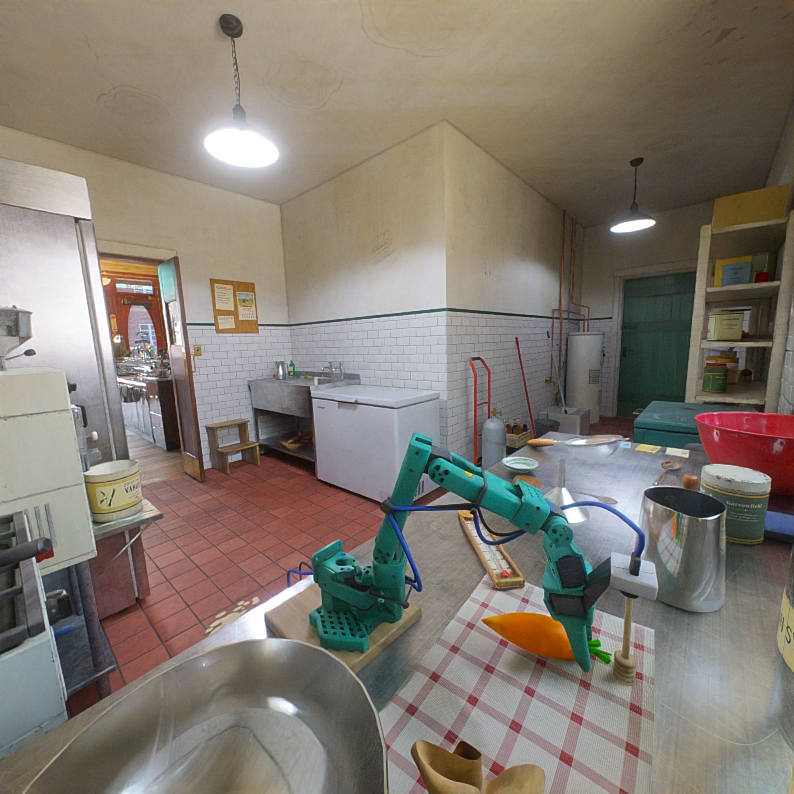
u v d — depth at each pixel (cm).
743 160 347.4
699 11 184.1
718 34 198.8
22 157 264.8
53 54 196.9
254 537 240.3
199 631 162.0
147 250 324.3
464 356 314.3
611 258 527.5
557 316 487.9
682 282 484.0
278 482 335.7
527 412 433.8
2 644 51.0
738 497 61.2
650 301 510.0
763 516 61.2
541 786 26.9
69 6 169.9
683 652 41.5
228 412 392.6
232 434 397.8
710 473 64.4
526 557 60.4
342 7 175.2
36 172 139.7
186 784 29.0
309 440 403.8
